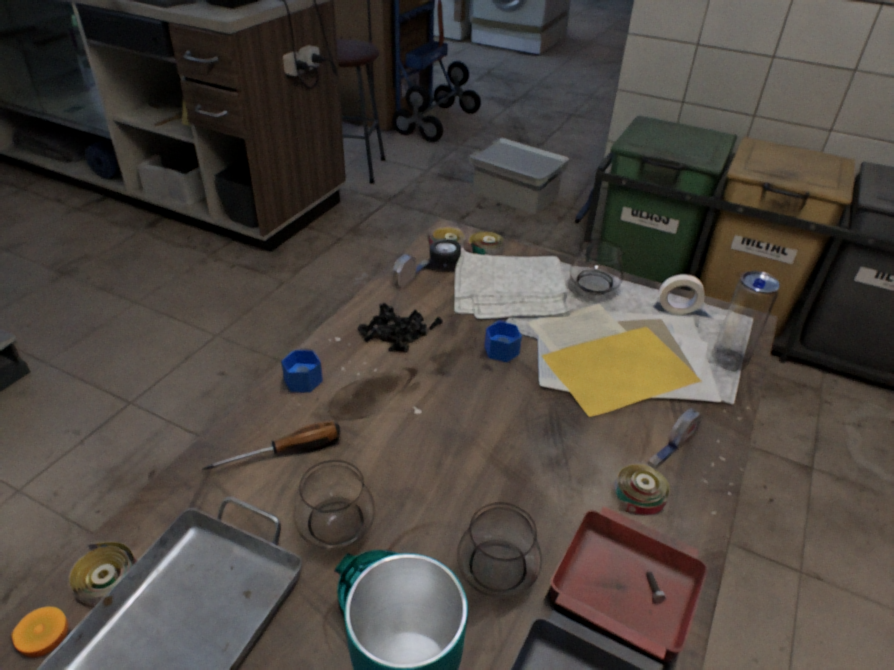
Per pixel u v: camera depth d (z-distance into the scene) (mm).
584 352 1109
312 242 2993
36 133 3316
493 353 1090
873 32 2113
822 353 2390
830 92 2256
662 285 1186
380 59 3728
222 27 2294
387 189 3412
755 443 2137
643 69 2490
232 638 723
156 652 709
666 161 2243
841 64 2198
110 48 2760
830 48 2188
